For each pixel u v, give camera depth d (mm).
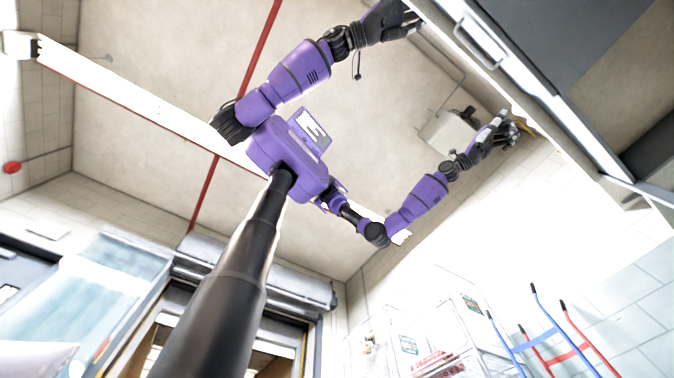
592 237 1733
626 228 1581
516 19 481
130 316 2290
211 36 2552
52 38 2255
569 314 1642
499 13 475
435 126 2576
